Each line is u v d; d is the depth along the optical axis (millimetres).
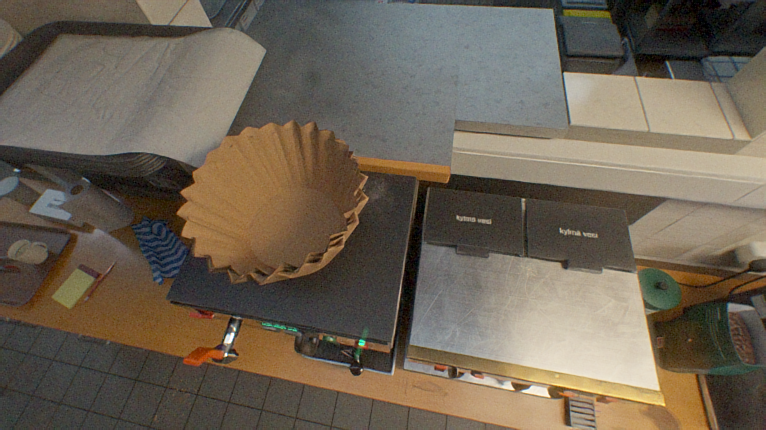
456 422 1656
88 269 1226
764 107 581
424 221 736
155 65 572
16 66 602
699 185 653
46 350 1968
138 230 1272
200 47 562
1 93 566
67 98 545
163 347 1078
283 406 1742
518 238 695
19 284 1218
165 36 614
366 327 378
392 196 462
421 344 612
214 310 406
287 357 1037
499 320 623
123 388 1837
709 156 641
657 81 682
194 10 714
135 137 466
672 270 1087
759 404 877
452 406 943
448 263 685
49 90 560
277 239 416
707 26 2117
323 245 408
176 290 416
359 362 914
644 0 2282
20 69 598
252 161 406
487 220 720
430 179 489
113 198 1254
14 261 1268
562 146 676
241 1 926
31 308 1174
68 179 1314
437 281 668
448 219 728
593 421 883
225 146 378
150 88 537
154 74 559
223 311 405
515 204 735
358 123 529
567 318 617
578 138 676
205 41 571
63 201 1323
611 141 666
